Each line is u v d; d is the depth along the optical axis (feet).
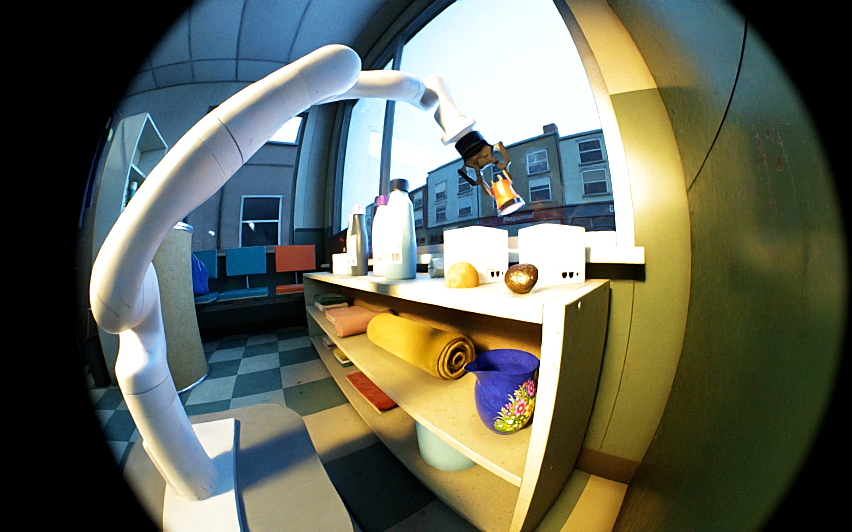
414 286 1.104
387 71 1.024
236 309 4.878
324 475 0.709
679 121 0.668
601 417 1.430
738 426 0.189
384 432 1.859
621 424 1.302
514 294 0.772
